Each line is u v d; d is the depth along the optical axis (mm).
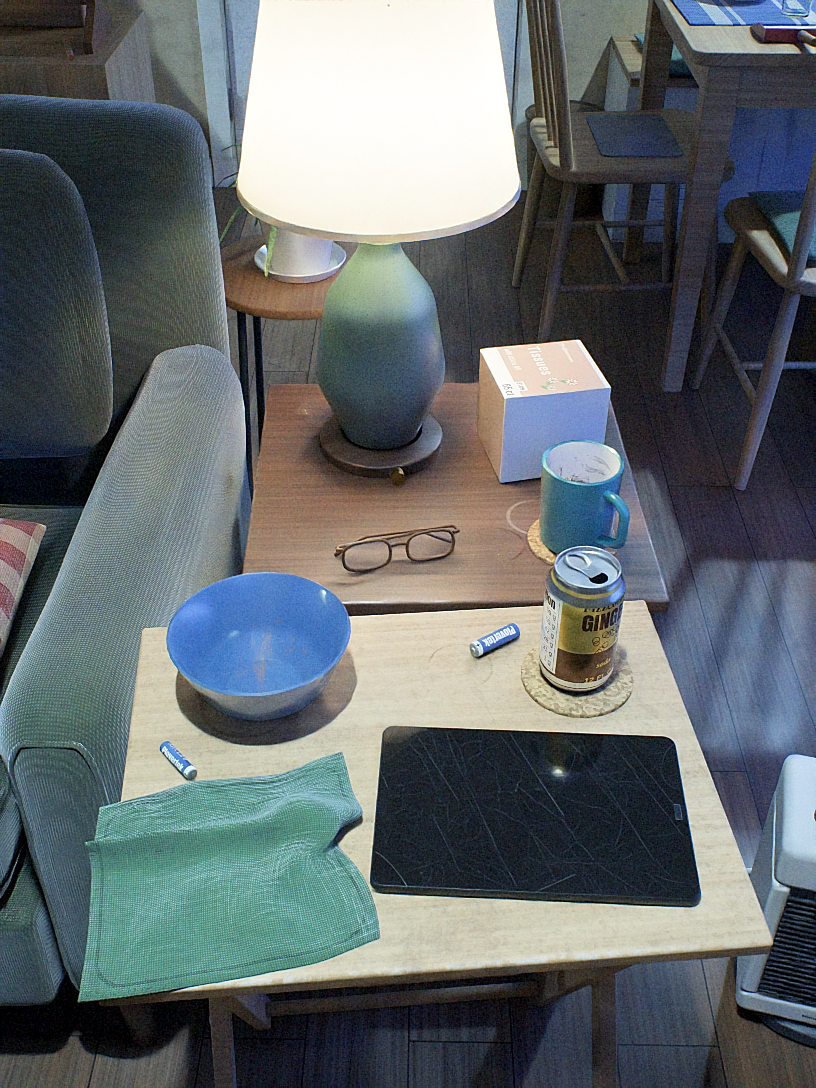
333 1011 1405
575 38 3396
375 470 1409
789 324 2212
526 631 1116
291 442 1477
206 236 1556
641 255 3287
